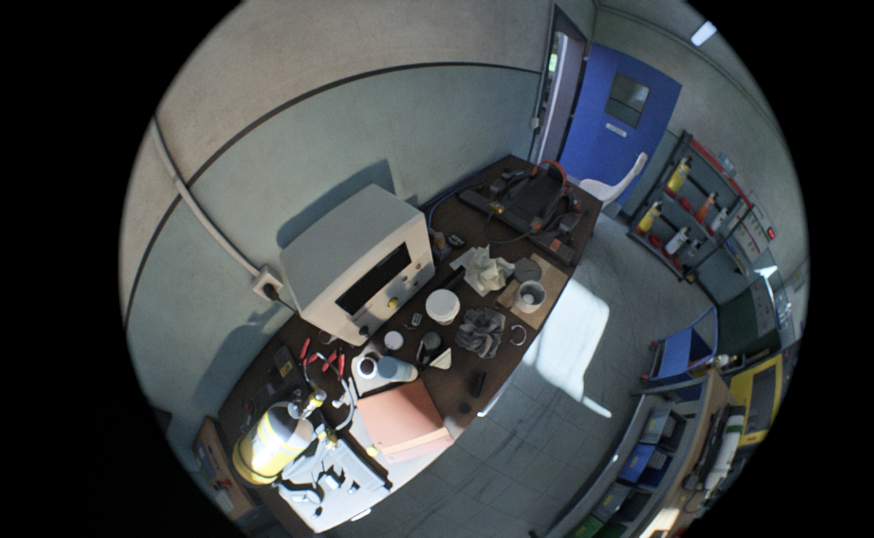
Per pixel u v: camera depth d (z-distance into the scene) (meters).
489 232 0.838
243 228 0.310
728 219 0.871
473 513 0.643
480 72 0.605
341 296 0.379
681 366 0.743
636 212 2.068
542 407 1.139
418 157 0.720
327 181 0.483
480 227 0.853
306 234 0.432
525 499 0.699
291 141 0.315
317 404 0.347
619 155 1.640
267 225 0.379
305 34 0.121
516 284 0.700
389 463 0.359
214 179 0.171
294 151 0.340
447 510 0.659
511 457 0.933
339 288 0.367
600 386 1.180
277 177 0.339
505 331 0.611
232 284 0.325
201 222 0.175
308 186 0.438
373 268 0.421
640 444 0.678
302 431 0.283
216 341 0.281
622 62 0.802
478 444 1.001
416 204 0.889
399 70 0.396
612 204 2.127
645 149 1.344
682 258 1.626
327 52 0.209
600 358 1.312
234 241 0.295
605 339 1.400
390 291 0.534
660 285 1.692
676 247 1.639
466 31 0.395
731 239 0.911
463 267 0.669
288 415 0.283
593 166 1.985
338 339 0.569
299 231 0.488
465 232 0.835
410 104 0.524
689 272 1.523
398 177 0.708
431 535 0.476
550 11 0.416
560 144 2.088
